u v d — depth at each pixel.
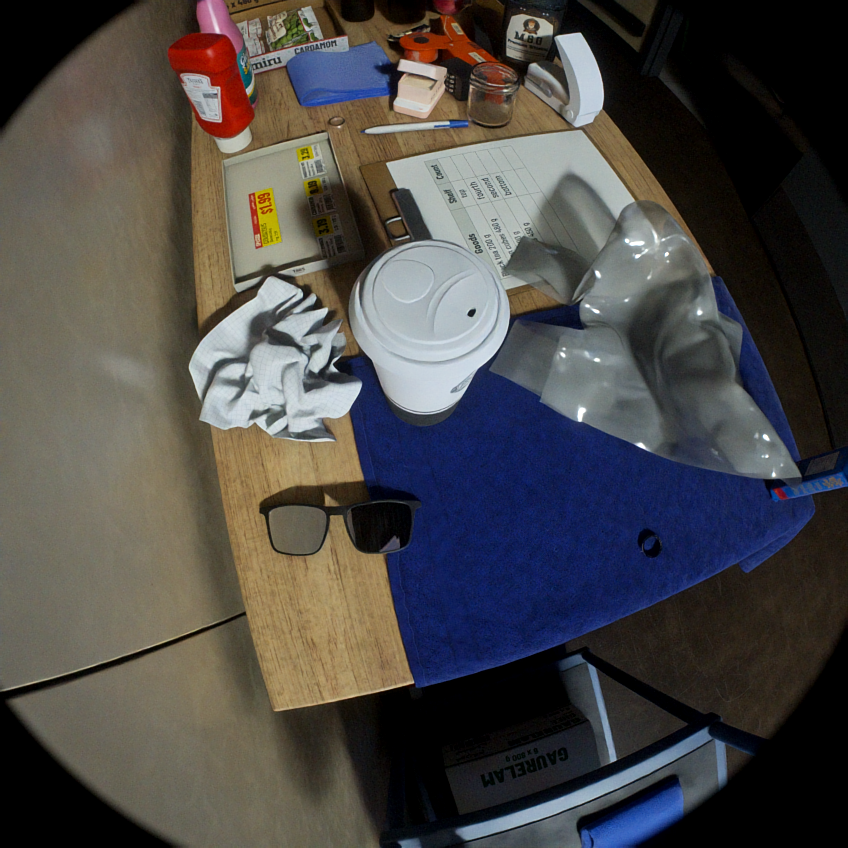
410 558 0.366
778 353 1.372
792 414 1.302
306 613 0.357
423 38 0.537
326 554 0.372
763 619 1.104
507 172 0.487
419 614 0.353
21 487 0.172
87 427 0.244
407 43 0.533
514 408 0.402
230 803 0.234
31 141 0.200
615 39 1.895
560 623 0.345
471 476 0.385
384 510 0.370
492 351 0.248
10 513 0.159
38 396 0.200
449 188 0.479
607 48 1.943
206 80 0.394
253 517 0.381
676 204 1.568
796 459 0.381
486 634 0.346
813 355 1.326
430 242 0.255
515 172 0.487
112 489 0.255
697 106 1.803
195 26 0.704
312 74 0.535
